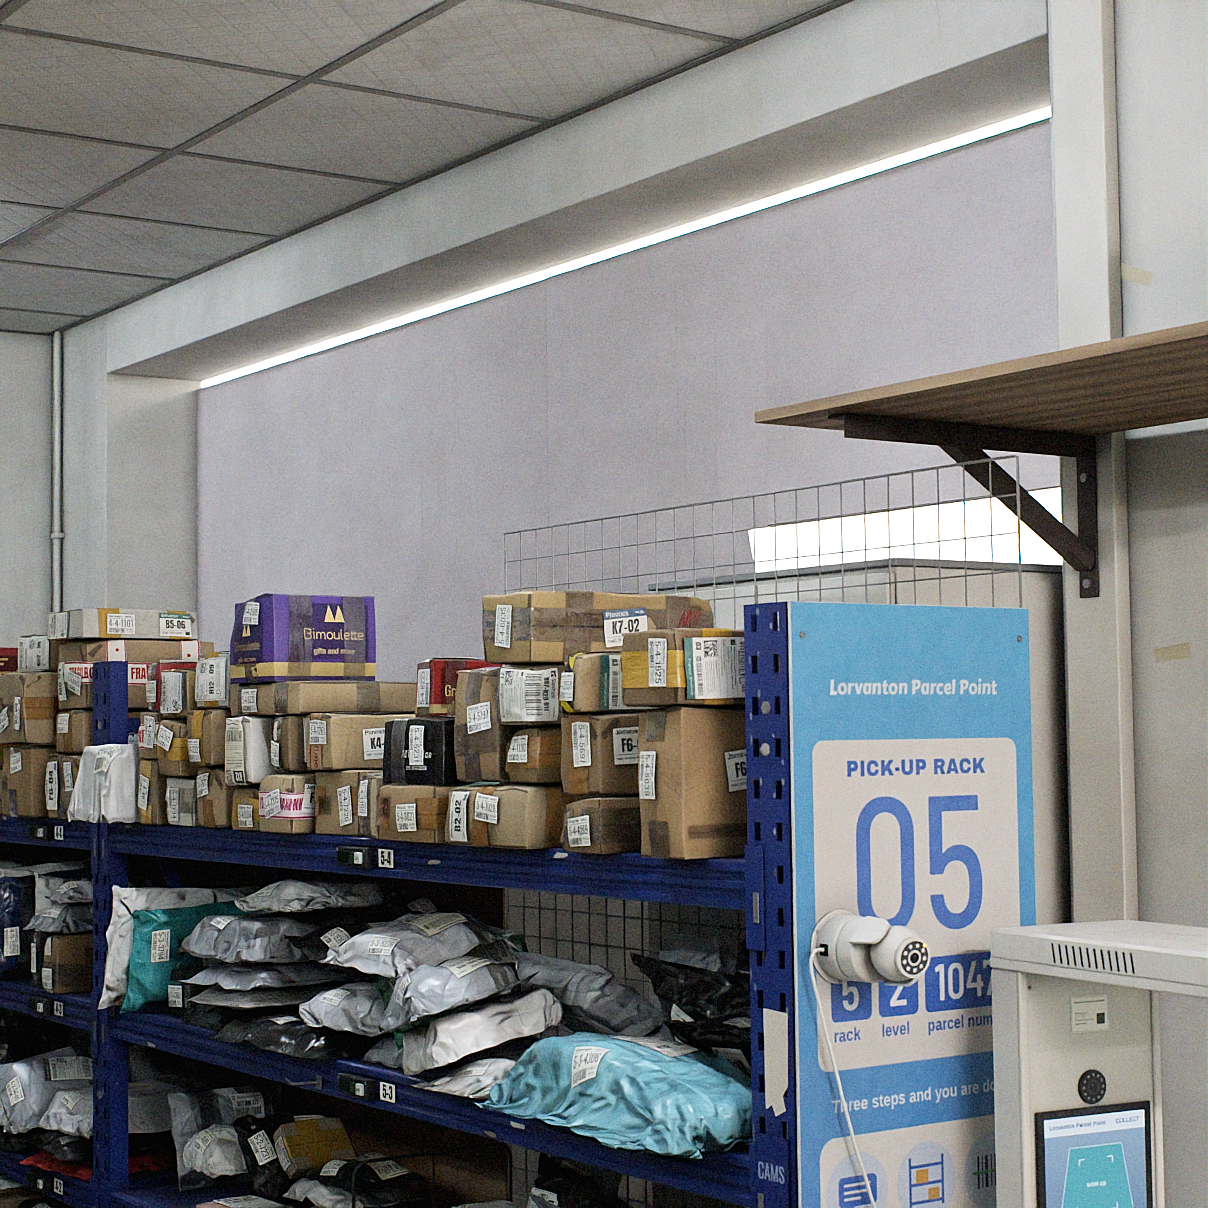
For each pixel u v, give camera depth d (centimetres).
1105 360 258.3
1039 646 333.1
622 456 477.1
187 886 497.8
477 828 312.5
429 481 544.6
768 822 265.9
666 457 464.0
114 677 434.3
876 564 320.7
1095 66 326.4
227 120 443.6
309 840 363.2
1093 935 256.6
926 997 272.6
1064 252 330.6
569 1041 292.5
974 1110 276.1
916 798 273.5
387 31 390.1
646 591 468.7
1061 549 321.7
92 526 647.5
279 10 377.9
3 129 449.2
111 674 434.0
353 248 520.0
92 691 443.1
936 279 398.2
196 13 378.8
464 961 326.5
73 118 441.8
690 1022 295.0
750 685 269.3
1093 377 270.7
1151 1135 270.5
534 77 418.3
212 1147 410.0
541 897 499.4
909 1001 271.0
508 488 514.8
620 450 477.7
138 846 421.0
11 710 463.8
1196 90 314.6
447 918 347.5
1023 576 332.0
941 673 277.1
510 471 514.3
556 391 498.8
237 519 633.0
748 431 441.6
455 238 481.8
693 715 275.8
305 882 382.9
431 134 457.1
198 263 578.0
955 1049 274.9
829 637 267.0
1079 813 325.6
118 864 432.3
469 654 527.3
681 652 274.3
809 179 426.8
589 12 380.2
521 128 453.6
